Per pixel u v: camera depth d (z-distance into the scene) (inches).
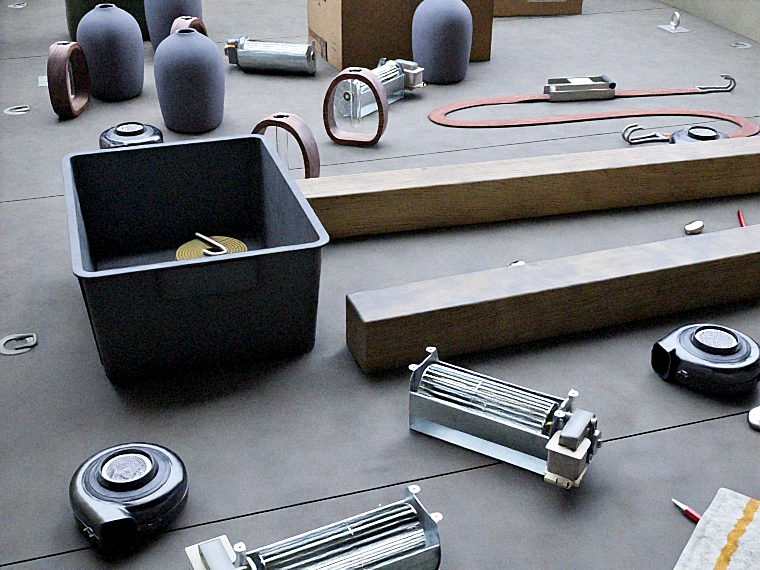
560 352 52.85
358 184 64.44
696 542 40.13
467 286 52.62
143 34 104.99
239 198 63.43
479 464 44.71
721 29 111.16
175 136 80.74
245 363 51.75
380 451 45.47
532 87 92.50
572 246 63.81
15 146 78.59
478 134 81.55
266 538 40.52
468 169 66.76
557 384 50.25
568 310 53.53
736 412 48.26
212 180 62.40
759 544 39.47
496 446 45.65
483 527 41.16
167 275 47.08
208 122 81.03
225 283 48.23
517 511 42.02
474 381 45.37
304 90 91.32
